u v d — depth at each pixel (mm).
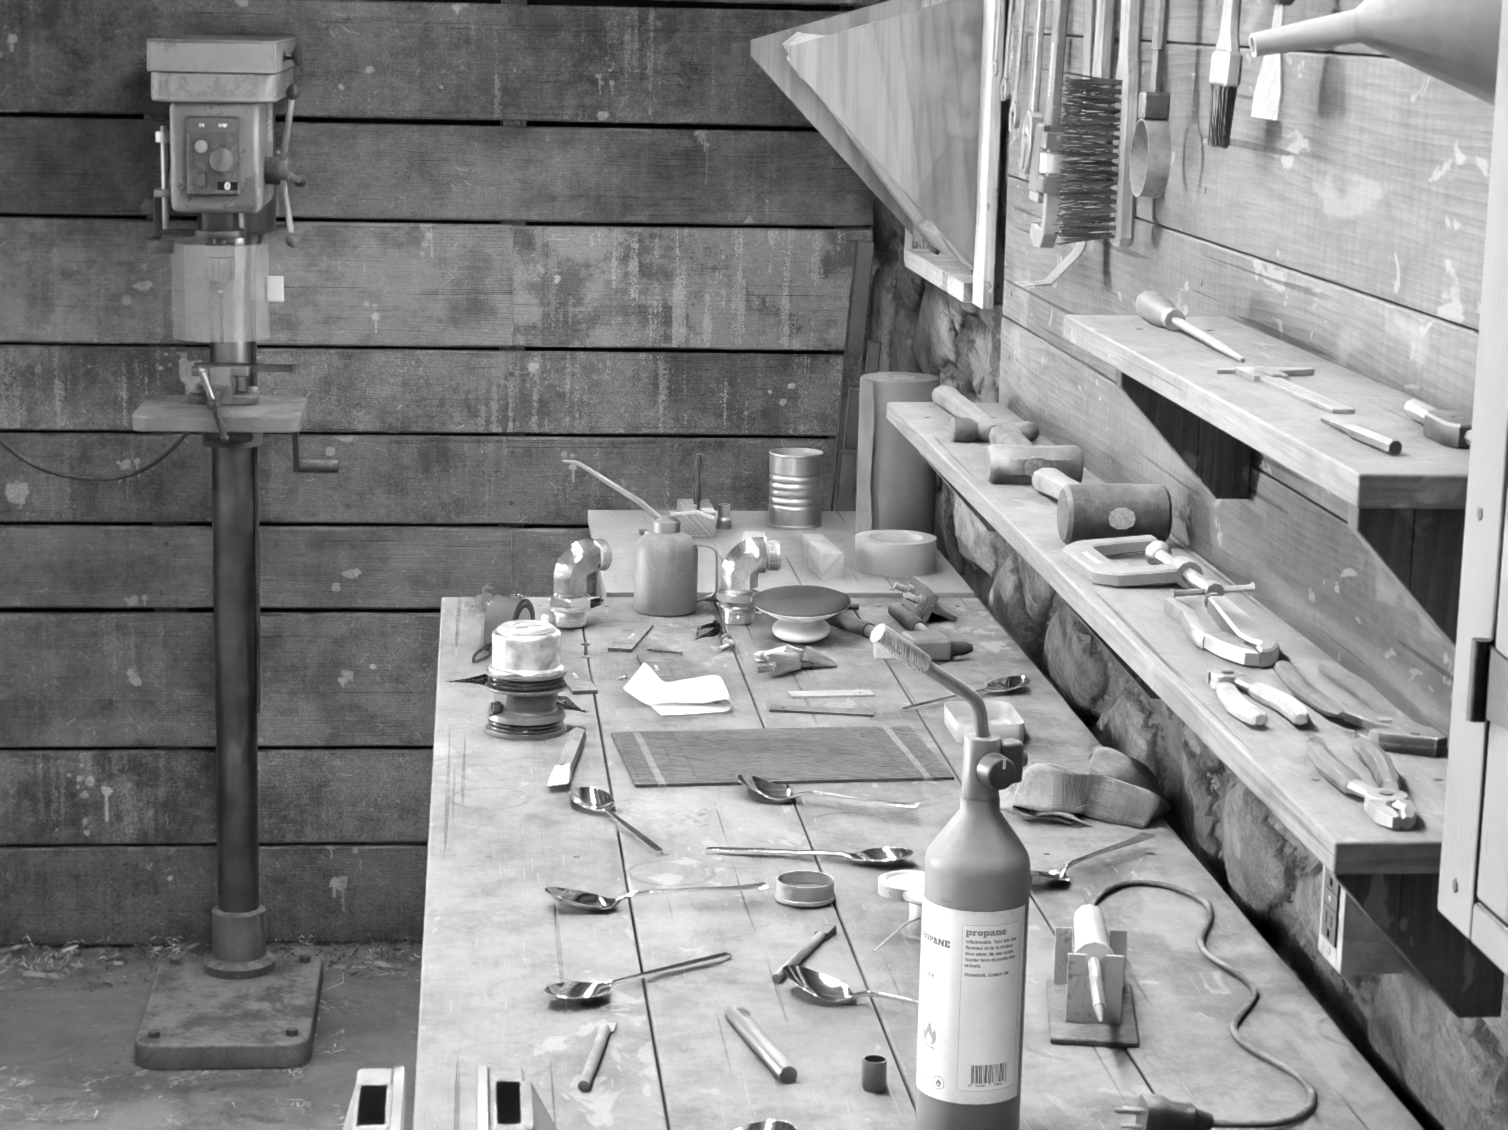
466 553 5080
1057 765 2928
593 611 3802
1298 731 2029
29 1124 4349
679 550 3765
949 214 3901
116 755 5094
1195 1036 2274
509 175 4958
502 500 5070
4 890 5122
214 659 4824
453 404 5029
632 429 5069
